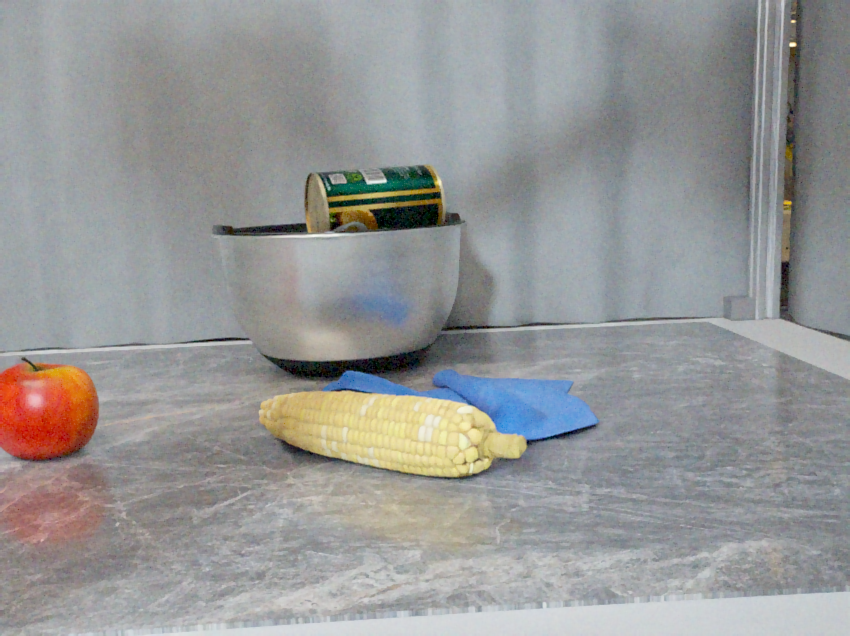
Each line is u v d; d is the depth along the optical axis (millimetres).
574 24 960
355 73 974
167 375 806
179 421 638
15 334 991
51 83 943
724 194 1001
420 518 431
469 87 979
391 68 967
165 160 970
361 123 984
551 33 970
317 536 414
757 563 367
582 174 989
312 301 709
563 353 832
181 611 346
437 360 823
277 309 722
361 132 986
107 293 991
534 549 389
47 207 971
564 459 514
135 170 968
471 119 986
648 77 990
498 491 465
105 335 996
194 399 706
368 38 966
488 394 572
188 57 962
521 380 679
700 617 329
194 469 524
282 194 974
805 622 323
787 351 811
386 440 483
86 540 422
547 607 340
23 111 958
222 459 542
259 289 726
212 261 1006
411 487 476
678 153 1002
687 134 995
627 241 1022
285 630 332
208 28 954
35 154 964
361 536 412
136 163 966
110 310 995
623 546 389
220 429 611
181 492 484
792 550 379
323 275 702
